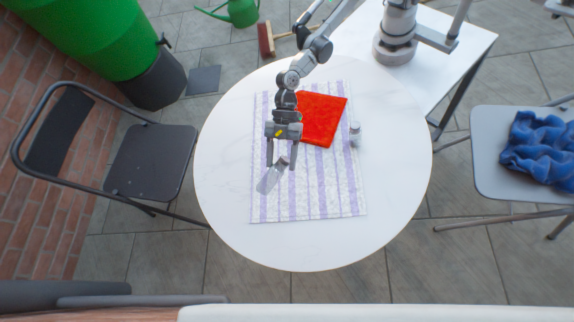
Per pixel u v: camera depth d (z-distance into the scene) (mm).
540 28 1654
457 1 1854
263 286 1389
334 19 608
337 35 1028
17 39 1440
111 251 1625
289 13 2124
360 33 1010
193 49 2174
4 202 1325
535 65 1571
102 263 1607
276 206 772
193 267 1494
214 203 816
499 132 1003
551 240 1234
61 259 1548
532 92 1512
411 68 910
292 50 1966
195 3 2396
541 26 1658
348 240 704
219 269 1464
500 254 1248
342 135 817
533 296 1170
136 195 1198
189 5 2401
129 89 1811
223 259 1480
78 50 1456
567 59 1548
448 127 1526
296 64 579
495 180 943
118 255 1607
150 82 1802
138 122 1981
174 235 1587
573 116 977
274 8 2177
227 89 1940
